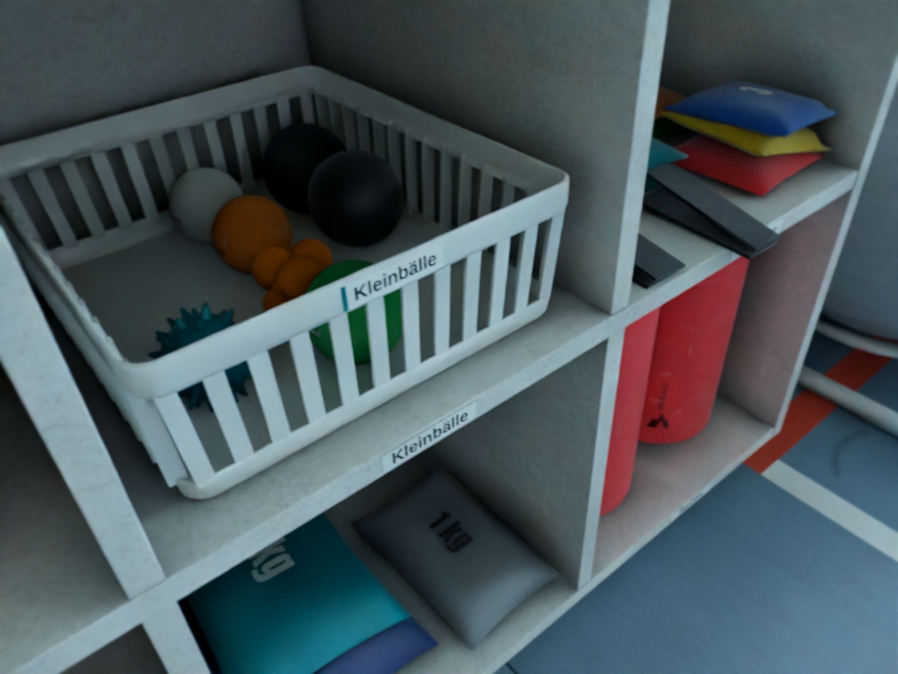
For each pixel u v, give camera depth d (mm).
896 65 650
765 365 894
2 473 435
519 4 481
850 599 812
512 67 511
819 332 1192
